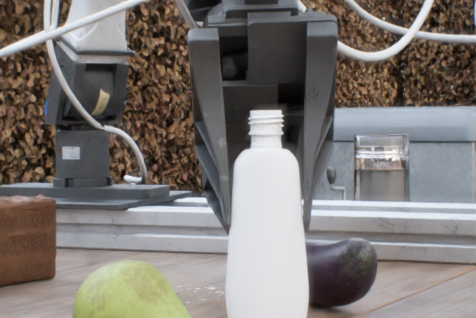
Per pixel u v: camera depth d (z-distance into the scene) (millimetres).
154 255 1259
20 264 1062
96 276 698
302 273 813
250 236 807
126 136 1404
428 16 6970
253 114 810
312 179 814
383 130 4338
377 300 956
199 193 5060
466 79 6895
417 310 909
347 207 1336
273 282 807
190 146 5095
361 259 854
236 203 812
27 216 1067
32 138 4210
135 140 4699
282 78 836
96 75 1363
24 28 4071
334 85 834
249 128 868
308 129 814
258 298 808
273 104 853
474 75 6884
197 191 5054
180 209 1284
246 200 808
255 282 807
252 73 833
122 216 1300
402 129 4303
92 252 1291
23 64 4090
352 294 871
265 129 806
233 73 841
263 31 808
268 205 805
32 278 1074
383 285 1036
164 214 1282
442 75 6981
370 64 6871
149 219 1288
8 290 1030
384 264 1171
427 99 7027
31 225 1071
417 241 1188
